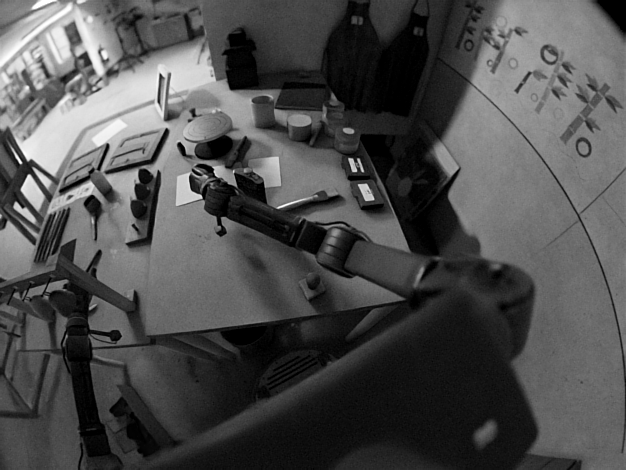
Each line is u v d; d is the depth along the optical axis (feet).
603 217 1.336
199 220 2.388
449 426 0.432
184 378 4.498
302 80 3.540
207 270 2.185
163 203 2.491
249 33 2.894
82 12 4.727
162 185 2.597
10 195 2.610
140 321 2.161
